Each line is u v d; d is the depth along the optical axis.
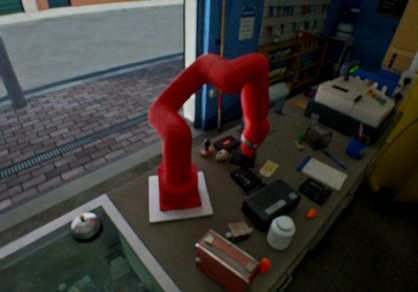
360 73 2.280
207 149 0.958
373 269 1.543
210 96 2.499
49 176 2.052
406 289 1.430
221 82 0.607
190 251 0.647
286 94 1.148
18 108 2.905
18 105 2.885
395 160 1.866
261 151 1.010
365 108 1.042
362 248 1.669
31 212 1.746
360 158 1.010
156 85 3.628
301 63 3.434
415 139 1.660
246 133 0.821
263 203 0.709
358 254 1.631
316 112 1.206
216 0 1.976
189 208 0.747
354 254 1.631
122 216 0.723
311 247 1.534
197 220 0.727
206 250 0.527
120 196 0.781
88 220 0.643
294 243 0.681
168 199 0.720
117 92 3.385
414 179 1.660
